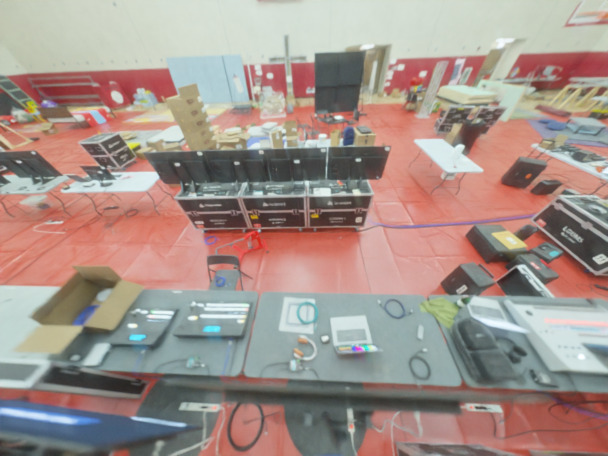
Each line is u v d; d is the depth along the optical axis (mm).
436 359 1560
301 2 9781
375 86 12856
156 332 1714
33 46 11233
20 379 1227
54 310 1720
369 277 2923
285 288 2834
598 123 6569
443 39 10670
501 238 2971
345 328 1742
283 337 1713
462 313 1814
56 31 10747
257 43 10944
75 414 1066
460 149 3979
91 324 1643
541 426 1755
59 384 1344
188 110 4803
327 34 10617
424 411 840
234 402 880
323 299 1957
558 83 11974
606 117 7832
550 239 3353
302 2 9780
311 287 2833
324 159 2871
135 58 11541
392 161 5724
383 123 8415
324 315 1841
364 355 1595
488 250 2979
